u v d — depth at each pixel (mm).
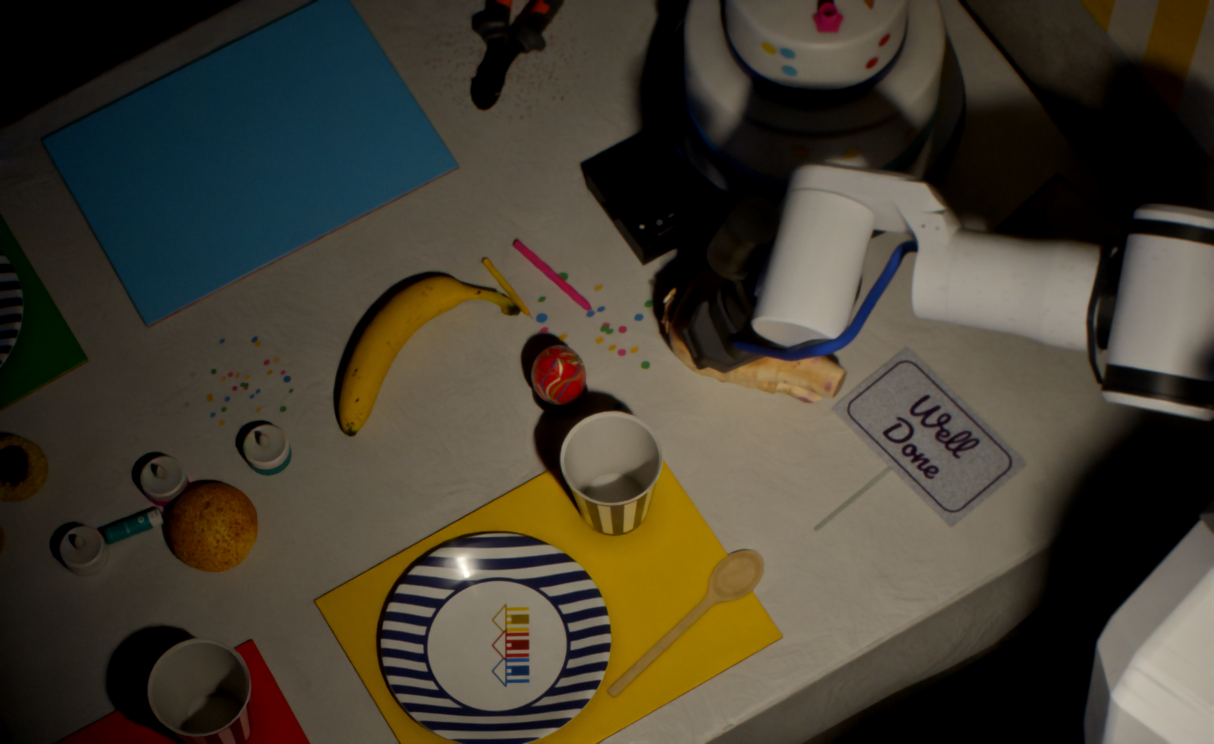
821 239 1691
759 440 2020
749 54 1938
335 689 1988
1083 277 1610
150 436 2083
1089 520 1972
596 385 2053
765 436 2021
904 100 1944
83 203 2163
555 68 2161
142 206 2155
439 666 1980
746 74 1965
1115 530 2033
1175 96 1927
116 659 2019
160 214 2150
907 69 1953
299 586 2022
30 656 2028
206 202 2149
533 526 2012
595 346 2065
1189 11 1834
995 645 2499
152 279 2129
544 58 2166
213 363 2100
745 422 2027
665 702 1949
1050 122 2090
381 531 2030
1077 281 1612
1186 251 1546
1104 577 2329
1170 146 1981
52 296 2140
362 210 2129
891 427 2008
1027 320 1638
